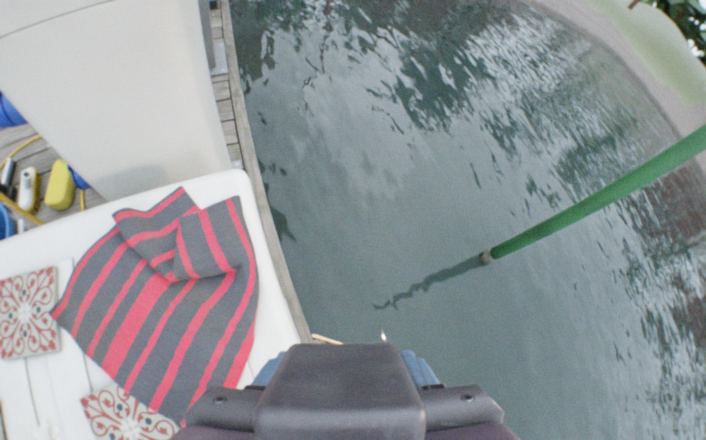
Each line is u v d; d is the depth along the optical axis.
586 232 2.081
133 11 0.144
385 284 1.352
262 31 1.841
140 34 0.165
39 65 0.121
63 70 0.141
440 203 1.656
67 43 0.126
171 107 0.256
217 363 0.200
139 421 0.157
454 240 1.582
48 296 0.160
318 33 2.014
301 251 1.289
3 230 0.405
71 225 0.201
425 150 1.796
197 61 0.293
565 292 1.721
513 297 1.559
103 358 0.166
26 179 0.499
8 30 0.081
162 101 0.242
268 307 0.247
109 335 0.175
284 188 1.386
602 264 2.004
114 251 0.203
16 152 0.572
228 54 1.070
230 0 1.925
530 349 1.454
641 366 1.733
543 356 1.462
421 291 1.395
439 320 1.361
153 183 0.349
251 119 1.487
